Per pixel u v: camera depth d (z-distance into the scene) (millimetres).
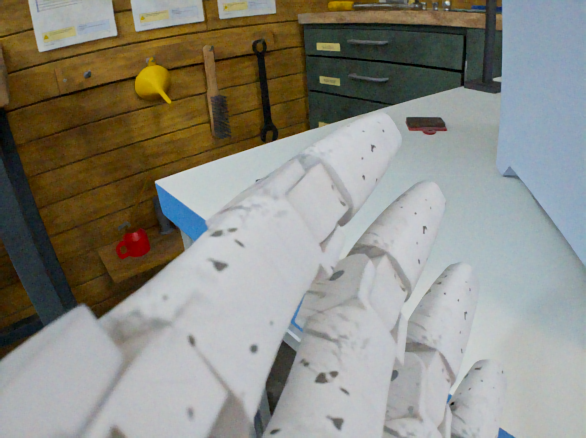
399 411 56
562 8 170
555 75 193
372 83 1142
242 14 1172
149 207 1231
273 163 369
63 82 925
